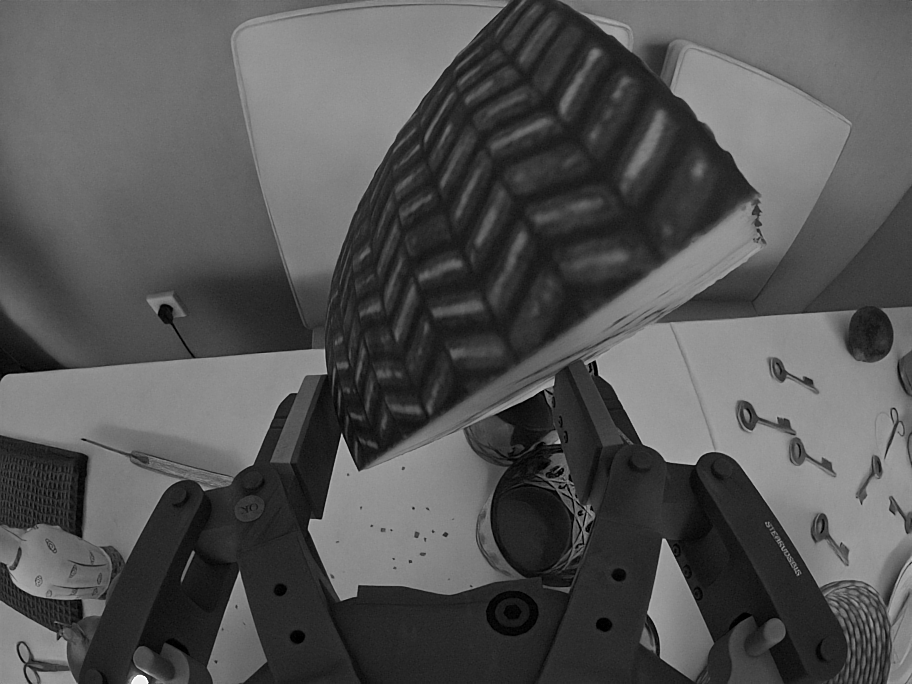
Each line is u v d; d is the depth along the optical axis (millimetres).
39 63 261
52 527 162
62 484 239
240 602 234
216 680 195
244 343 1032
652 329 386
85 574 172
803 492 299
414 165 71
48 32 229
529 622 53
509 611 55
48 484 234
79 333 844
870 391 368
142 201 575
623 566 54
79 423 283
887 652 127
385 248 75
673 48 402
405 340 71
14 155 360
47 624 162
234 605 232
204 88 440
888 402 361
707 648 228
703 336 387
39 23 205
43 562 135
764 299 1193
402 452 114
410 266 69
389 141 460
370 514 282
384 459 106
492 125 54
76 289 703
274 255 776
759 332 398
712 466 73
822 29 355
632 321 88
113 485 261
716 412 342
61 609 177
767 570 51
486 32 62
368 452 94
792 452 316
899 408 356
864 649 156
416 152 70
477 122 56
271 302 904
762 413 344
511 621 53
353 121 429
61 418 281
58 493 233
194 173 564
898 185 667
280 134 423
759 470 312
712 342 384
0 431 254
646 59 490
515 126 50
